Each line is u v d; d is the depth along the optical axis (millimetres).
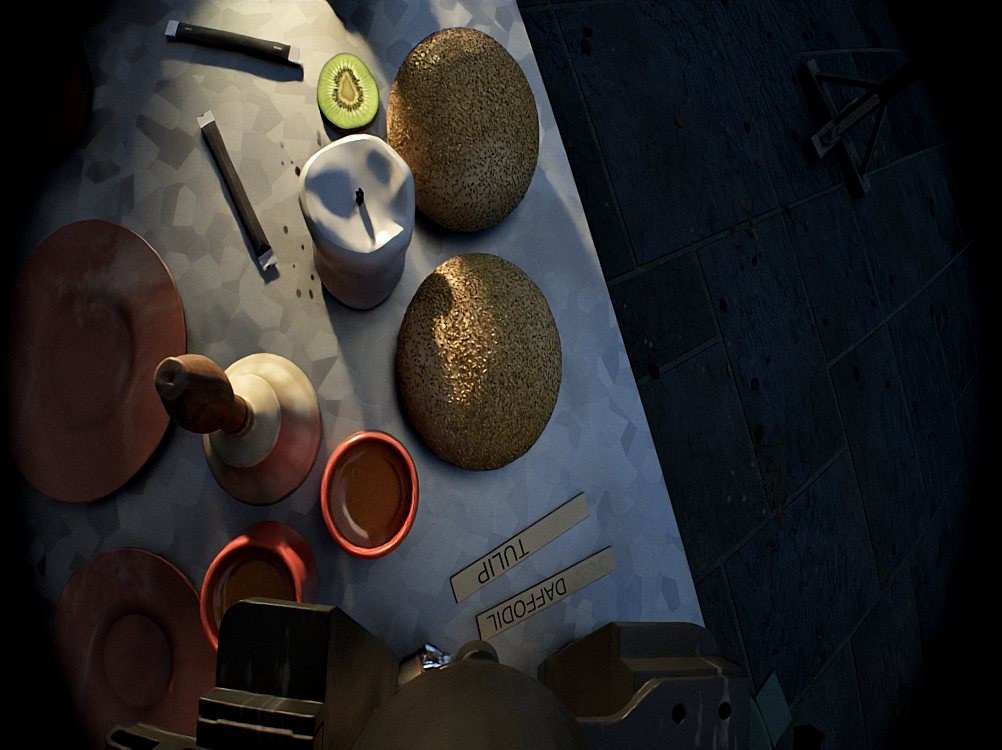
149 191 301
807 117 1844
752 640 1409
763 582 1450
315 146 342
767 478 1507
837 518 1594
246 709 95
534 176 396
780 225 1687
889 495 1712
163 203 304
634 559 378
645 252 1467
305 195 262
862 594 1596
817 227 1760
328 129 347
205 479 292
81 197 285
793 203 1734
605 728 95
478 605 336
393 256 281
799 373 1617
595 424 383
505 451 305
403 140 316
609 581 369
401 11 379
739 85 1725
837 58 2008
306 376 320
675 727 96
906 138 2145
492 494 349
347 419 325
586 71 1494
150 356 277
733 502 1450
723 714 99
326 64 348
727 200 1613
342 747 115
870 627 1594
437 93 305
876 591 1625
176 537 282
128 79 304
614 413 390
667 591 384
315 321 327
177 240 304
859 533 1626
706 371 1481
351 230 273
